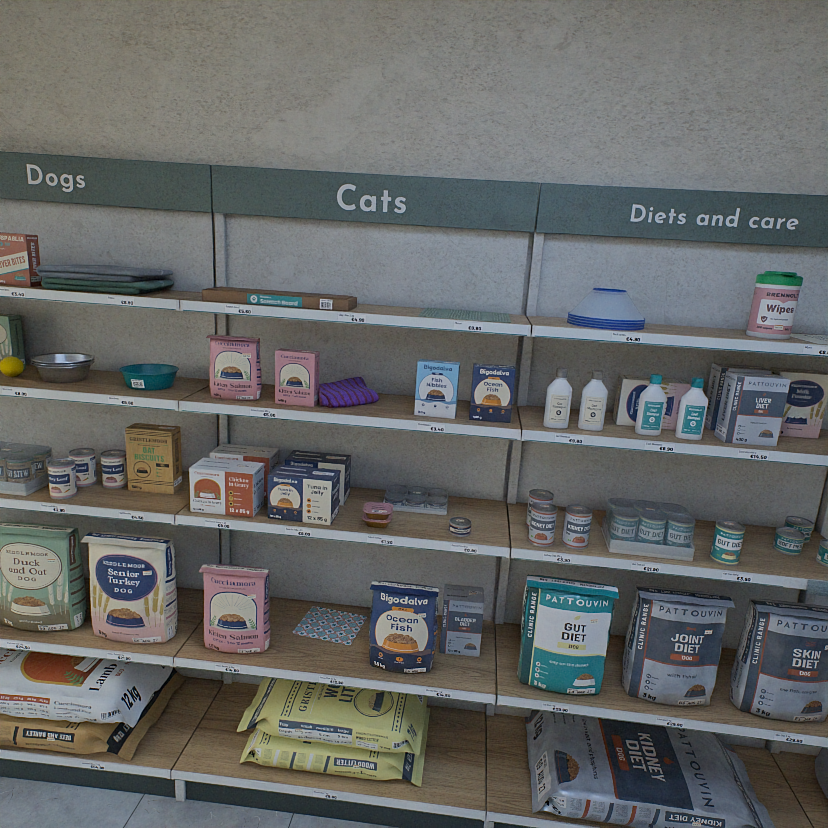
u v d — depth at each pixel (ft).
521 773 7.009
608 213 6.227
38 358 6.713
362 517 6.323
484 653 6.954
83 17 6.495
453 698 6.366
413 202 6.384
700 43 6.006
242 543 7.652
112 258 6.950
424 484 7.233
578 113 6.250
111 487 6.872
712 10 5.934
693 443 5.833
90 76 6.627
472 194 6.309
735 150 6.195
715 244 6.305
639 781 6.516
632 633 6.296
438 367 6.060
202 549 7.727
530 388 6.840
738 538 5.925
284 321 6.930
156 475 6.779
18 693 6.738
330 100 6.447
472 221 6.371
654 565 5.946
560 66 6.166
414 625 6.381
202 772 6.780
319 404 6.388
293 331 6.947
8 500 6.466
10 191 6.769
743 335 5.959
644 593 6.120
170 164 6.533
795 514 6.889
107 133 6.749
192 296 6.437
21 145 6.871
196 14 6.380
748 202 6.082
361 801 6.624
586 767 6.634
